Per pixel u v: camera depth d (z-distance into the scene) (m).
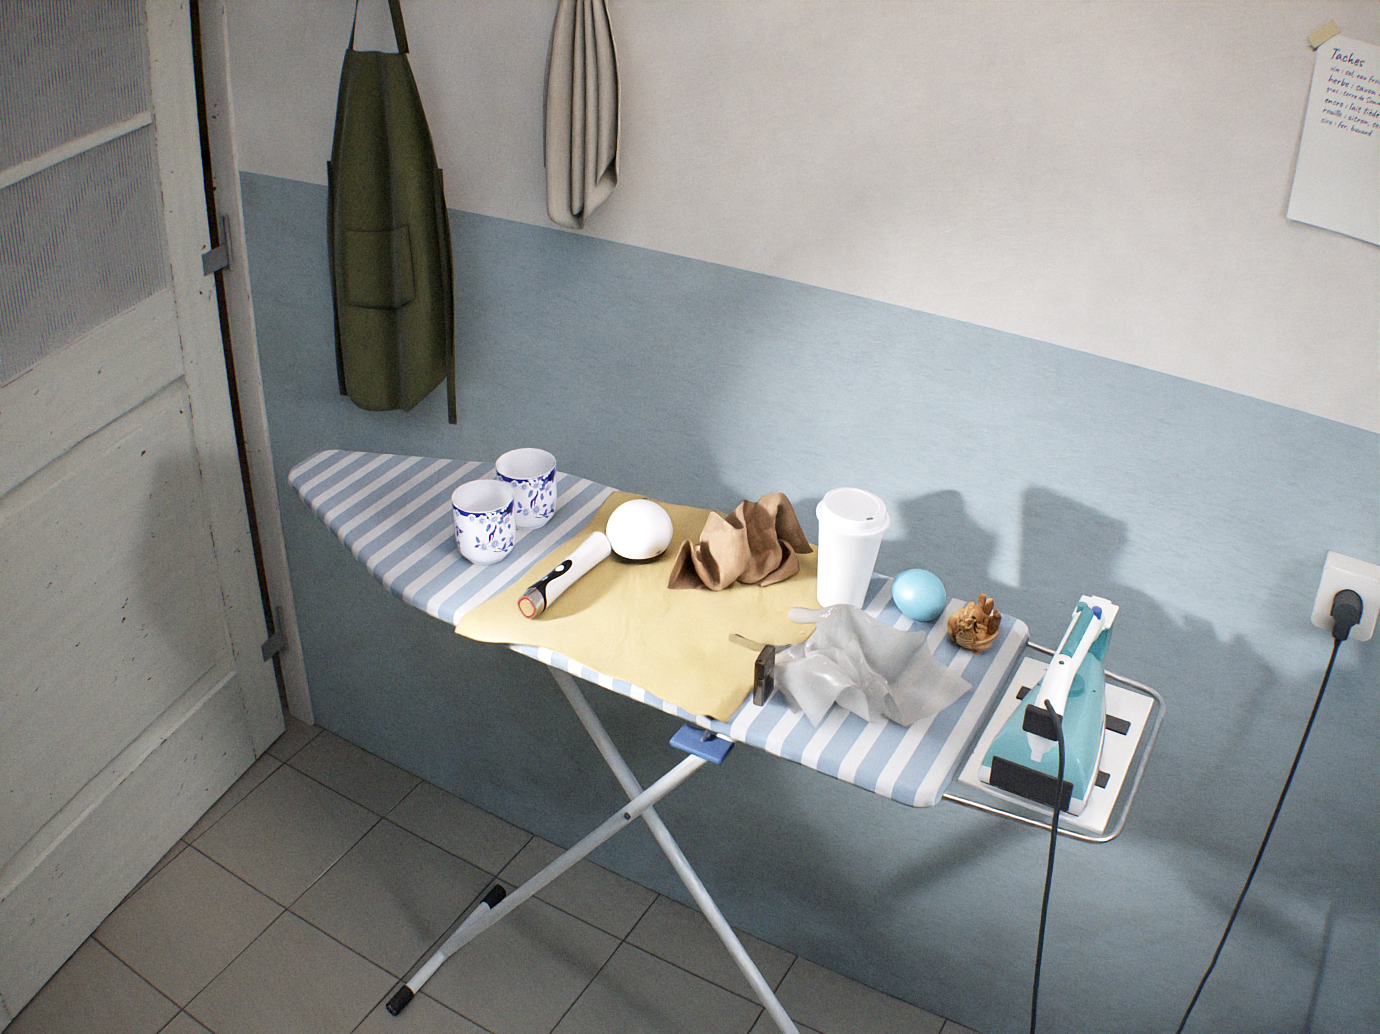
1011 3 1.475
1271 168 1.402
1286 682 1.651
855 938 2.250
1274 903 1.795
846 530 1.558
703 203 1.800
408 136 1.939
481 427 2.191
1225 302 1.496
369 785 2.678
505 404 2.141
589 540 1.687
